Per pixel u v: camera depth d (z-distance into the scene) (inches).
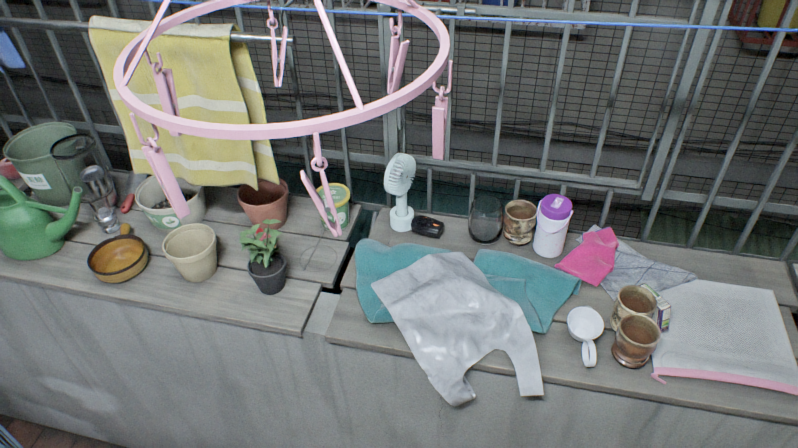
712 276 52.66
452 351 46.58
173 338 56.72
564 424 50.54
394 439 60.02
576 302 50.78
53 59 169.35
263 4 123.40
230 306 51.45
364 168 169.60
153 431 74.96
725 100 130.34
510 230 54.73
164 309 52.05
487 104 145.83
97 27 41.30
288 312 50.77
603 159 145.40
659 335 42.92
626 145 144.22
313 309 52.06
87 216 61.56
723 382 44.21
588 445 51.98
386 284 51.32
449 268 51.63
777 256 143.40
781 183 137.84
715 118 133.80
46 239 55.84
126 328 57.69
